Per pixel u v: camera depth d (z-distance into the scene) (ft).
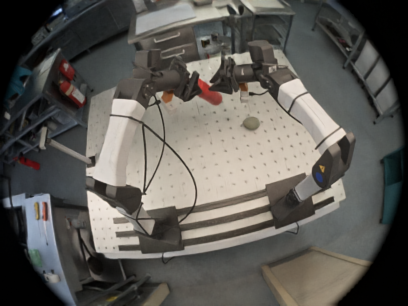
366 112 5.248
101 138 3.103
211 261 4.567
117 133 1.171
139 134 3.012
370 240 3.743
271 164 2.595
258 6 3.535
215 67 3.268
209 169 2.689
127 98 1.254
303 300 1.781
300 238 4.409
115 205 1.329
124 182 1.239
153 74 1.324
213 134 2.848
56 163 6.256
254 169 2.606
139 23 3.719
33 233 2.315
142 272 4.622
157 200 2.636
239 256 4.519
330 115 5.435
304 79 6.009
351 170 4.735
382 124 4.959
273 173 2.551
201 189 2.613
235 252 4.574
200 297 4.199
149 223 1.854
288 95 1.238
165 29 3.535
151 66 1.349
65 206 2.955
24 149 6.078
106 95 3.426
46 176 6.149
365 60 4.503
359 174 4.629
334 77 5.914
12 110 3.971
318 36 6.811
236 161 2.676
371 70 4.601
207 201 2.550
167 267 4.626
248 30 4.762
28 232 2.331
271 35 4.611
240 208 2.463
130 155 2.914
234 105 2.962
